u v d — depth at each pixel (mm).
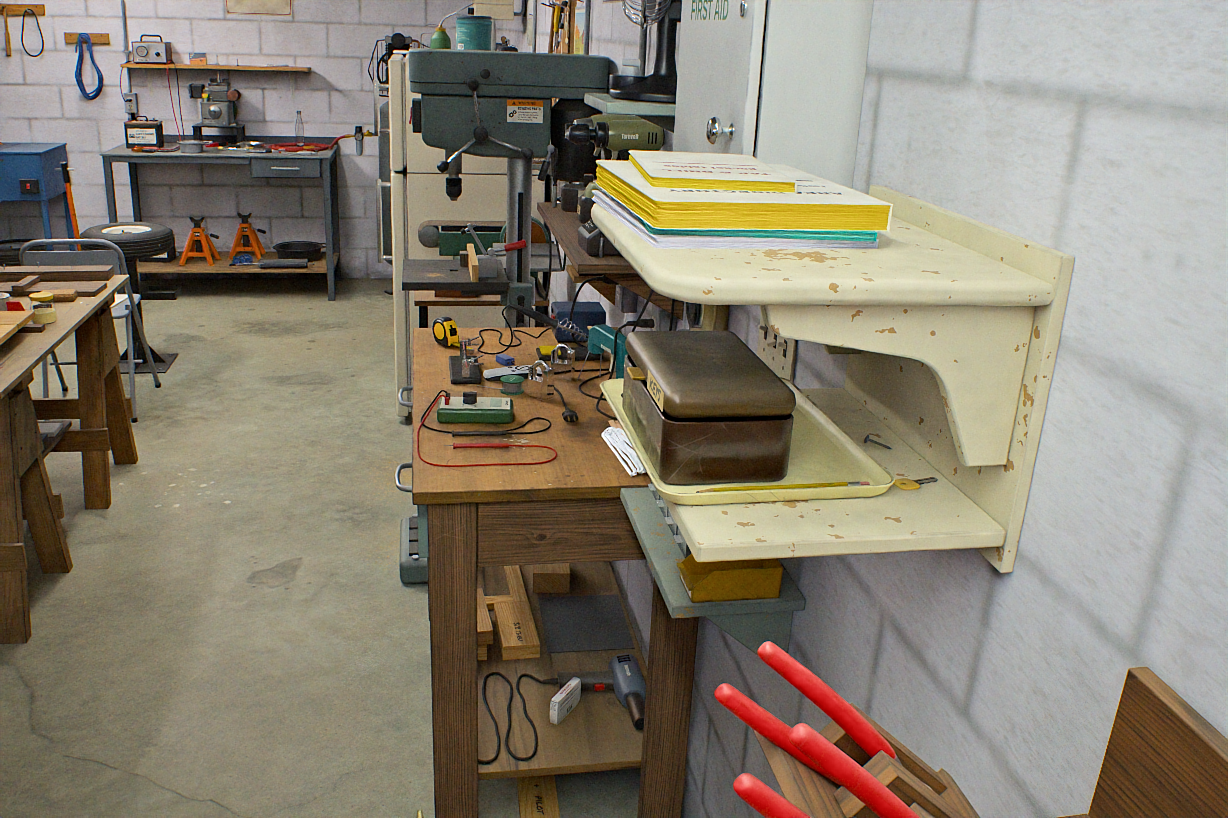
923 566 1136
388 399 4766
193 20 6207
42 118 6240
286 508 3670
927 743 1130
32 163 5855
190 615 2987
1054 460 893
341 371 5109
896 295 839
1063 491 881
